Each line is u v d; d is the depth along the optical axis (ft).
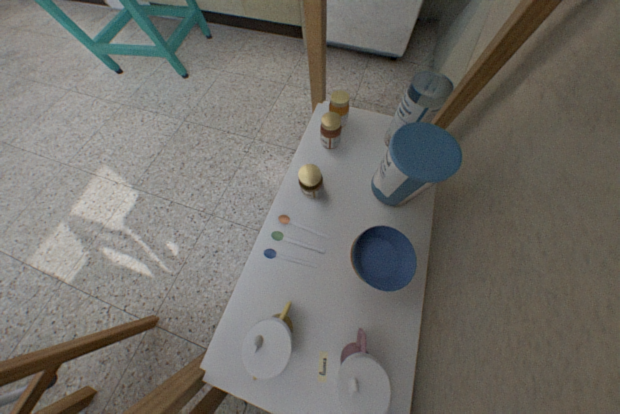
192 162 2.438
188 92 2.931
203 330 1.739
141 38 3.513
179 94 2.917
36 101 2.922
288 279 1.242
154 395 0.822
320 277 1.244
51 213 2.197
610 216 0.552
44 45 3.504
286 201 1.451
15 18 3.924
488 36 1.582
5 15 3.988
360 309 1.171
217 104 2.822
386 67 3.092
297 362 1.074
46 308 1.817
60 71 3.193
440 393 0.977
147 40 3.484
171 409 0.829
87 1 3.955
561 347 0.572
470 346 0.892
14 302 1.838
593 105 0.677
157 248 2.028
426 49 3.265
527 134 0.929
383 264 1.144
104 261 1.982
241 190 2.277
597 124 0.649
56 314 1.796
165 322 1.766
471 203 1.195
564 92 0.800
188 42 3.433
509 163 0.989
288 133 2.595
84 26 3.721
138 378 1.607
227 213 2.169
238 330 1.137
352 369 0.858
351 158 1.591
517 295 0.752
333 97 1.464
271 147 2.510
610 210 0.555
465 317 0.974
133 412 0.725
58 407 1.356
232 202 2.219
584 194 0.631
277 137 2.571
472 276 1.011
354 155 1.602
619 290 0.491
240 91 2.921
